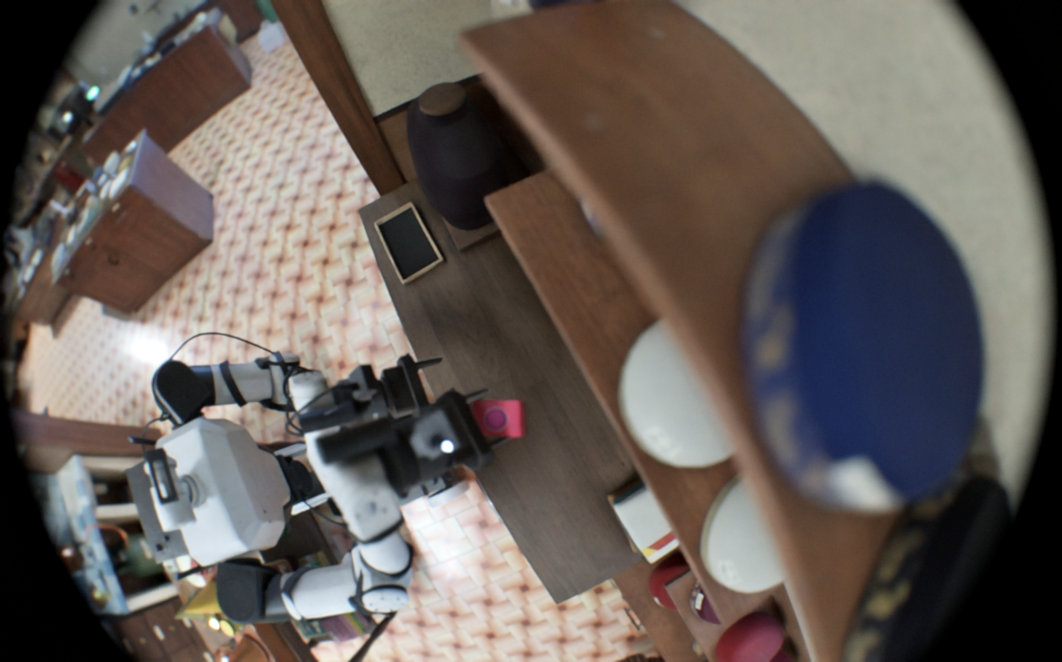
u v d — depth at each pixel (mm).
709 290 166
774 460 142
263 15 2647
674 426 340
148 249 1459
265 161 2093
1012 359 86
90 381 1569
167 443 400
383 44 569
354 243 1875
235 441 497
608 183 183
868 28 113
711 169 187
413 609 1329
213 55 1828
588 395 815
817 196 143
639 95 204
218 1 2050
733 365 156
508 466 770
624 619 1315
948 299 89
